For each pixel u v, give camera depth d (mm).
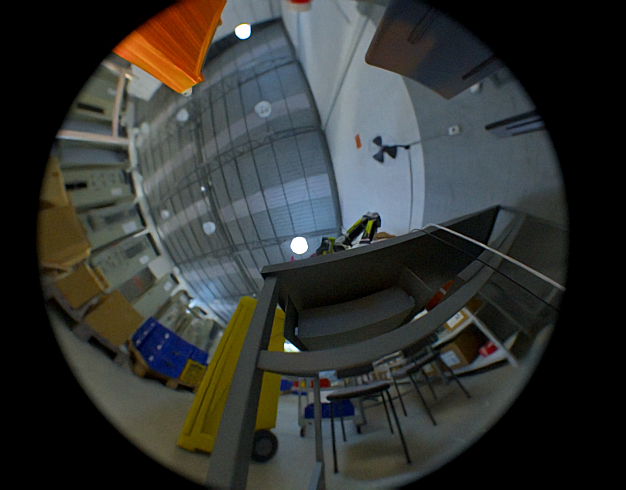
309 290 364
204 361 785
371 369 528
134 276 1526
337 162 4440
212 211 7491
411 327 92
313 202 6408
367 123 1620
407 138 967
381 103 976
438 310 87
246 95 3555
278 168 5698
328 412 336
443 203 811
